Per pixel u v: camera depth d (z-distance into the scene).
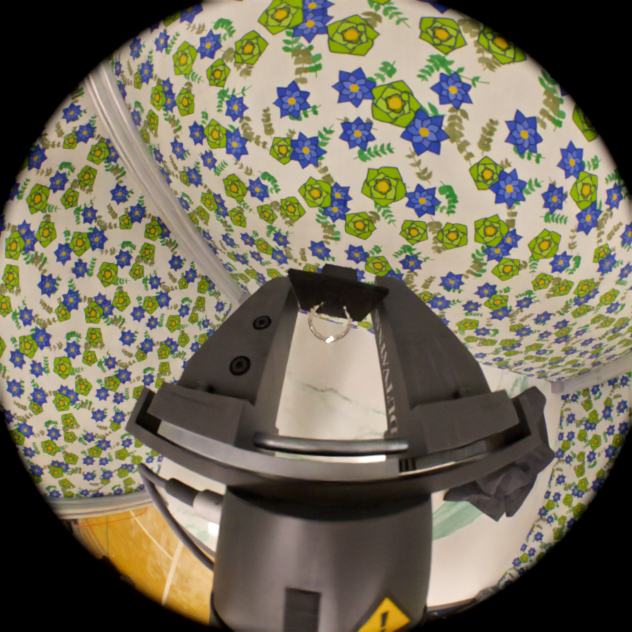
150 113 0.061
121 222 0.132
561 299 0.081
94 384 0.122
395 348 0.060
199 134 0.095
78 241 0.082
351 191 0.122
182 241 0.232
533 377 0.212
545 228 0.058
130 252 0.160
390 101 0.054
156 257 0.204
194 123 0.084
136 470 0.161
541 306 0.106
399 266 0.171
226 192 0.158
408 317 0.070
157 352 0.239
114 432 0.140
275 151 0.107
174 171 0.138
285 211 0.163
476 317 0.177
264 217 0.178
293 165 0.116
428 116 0.053
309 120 0.079
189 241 0.230
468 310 0.175
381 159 0.091
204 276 0.310
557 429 0.126
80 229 0.079
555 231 0.052
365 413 0.267
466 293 0.157
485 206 0.081
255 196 0.155
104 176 0.080
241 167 0.126
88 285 0.110
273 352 0.065
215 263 0.298
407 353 0.057
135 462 0.166
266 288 0.091
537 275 0.089
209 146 0.108
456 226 0.107
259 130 0.092
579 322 0.073
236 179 0.140
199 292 0.308
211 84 0.051
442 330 0.063
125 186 0.115
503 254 0.100
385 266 0.180
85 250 0.095
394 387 0.058
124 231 0.141
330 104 0.066
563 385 0.153
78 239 0.081
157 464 0.217
